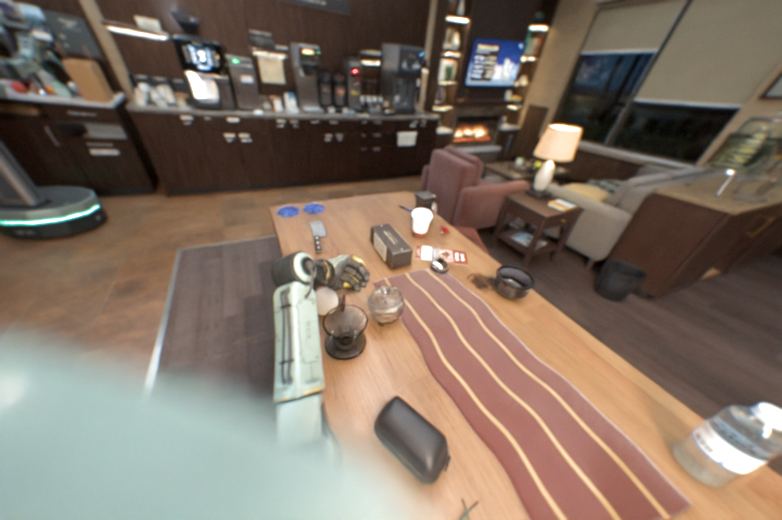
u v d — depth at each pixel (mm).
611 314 2354
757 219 2288
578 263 2920
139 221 2933
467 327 886
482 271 1135
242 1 3330
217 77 3110
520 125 5485
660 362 2027
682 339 2218
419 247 1239
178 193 3449
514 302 1001
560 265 2865
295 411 474
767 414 546
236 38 3427
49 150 2920
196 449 53
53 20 2870
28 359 68
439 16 4144
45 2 2902
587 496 587
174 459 52
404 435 563
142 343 1831
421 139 4357
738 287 2810
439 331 863
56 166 2988
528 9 4488
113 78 3237
